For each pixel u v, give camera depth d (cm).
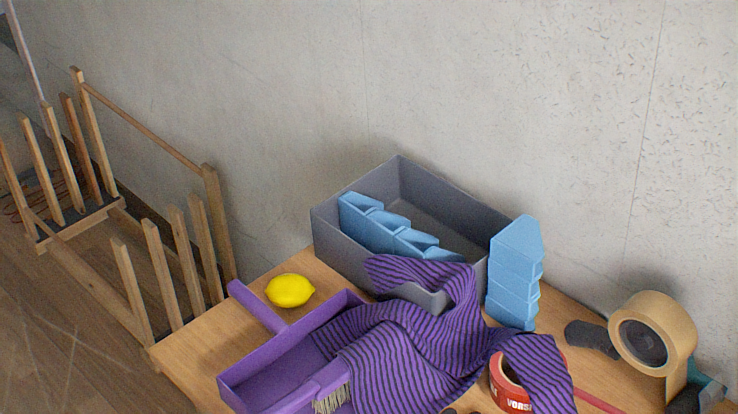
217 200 227.6
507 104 139.8
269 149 204.0
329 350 143.2
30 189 297.6
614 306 144.2
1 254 276.3
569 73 127.5
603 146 129.4
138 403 233.9
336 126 178.8
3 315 258.3
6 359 246.7
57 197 294.0
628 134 124.9
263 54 186.1
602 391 135.7
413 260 143.7
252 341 146.1
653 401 133.9
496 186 151.4
